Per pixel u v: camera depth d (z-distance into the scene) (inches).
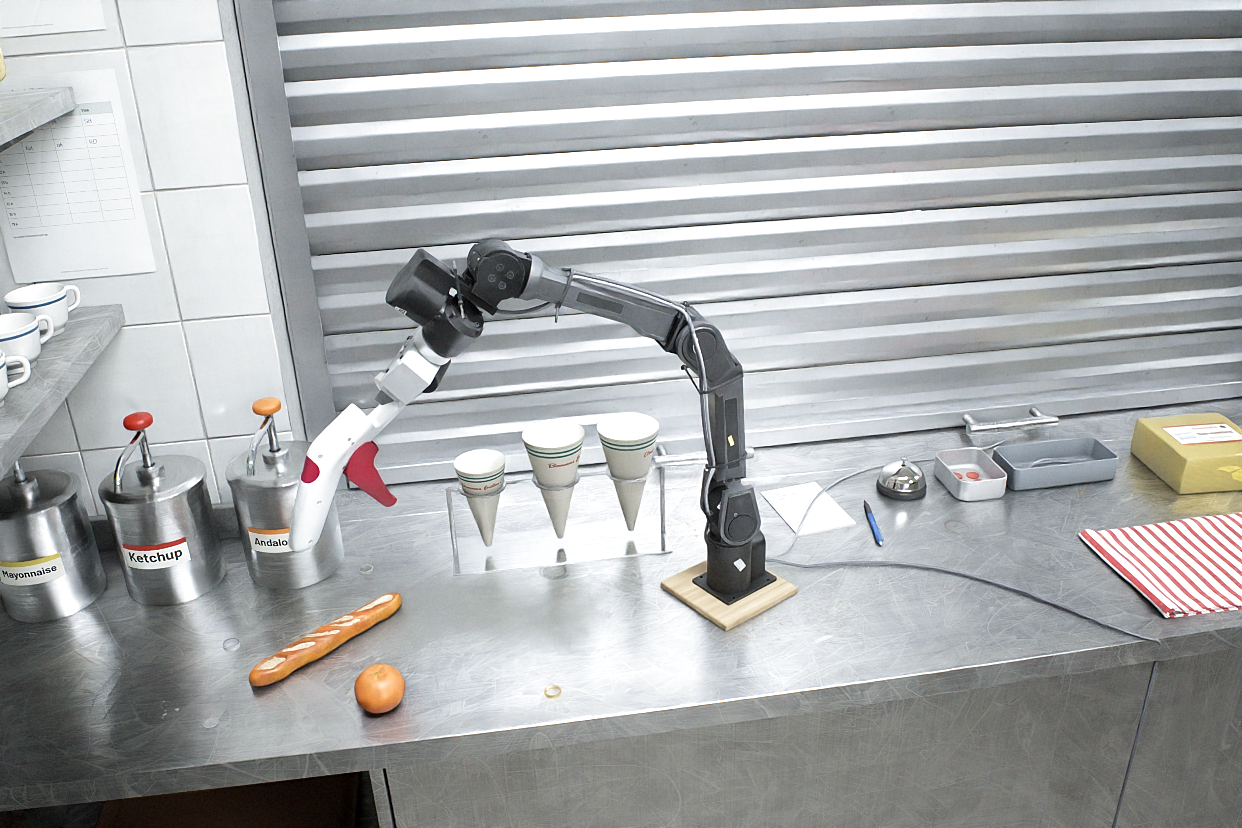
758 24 66.73
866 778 57.87
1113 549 62.34
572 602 60.43
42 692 54.33
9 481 59.16
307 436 71.55
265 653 56.96
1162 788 63.54
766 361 75.28
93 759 49.68
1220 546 62.50
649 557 64.44
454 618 59.39
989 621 57.24
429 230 68.42
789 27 67.08
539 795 54.75
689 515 68.82
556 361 72.98
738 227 71.34
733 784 56.51
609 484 73.01
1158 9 70.14
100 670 55.93
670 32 66.13
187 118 57.86
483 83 65.42
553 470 61.98
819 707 53.42
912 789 58.82
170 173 58.95
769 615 58.60
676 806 56.56
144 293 61.55
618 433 64.98
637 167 68.74
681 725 52.52
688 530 67.13
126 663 56.44
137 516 58.52
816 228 72.05
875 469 73.57
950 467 72.95
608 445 62.26
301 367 69.44
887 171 71.60
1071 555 62.76
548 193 68.77
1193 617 56.66
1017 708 57.41
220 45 56.56
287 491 59.69
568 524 68.33
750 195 70.69
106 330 58.02
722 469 56.37
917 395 78.18
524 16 64.57
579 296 49.86
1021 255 75.18
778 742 55.70
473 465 64.11
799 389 76.22
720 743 55.11
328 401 70.73
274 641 57.93
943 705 56.43
